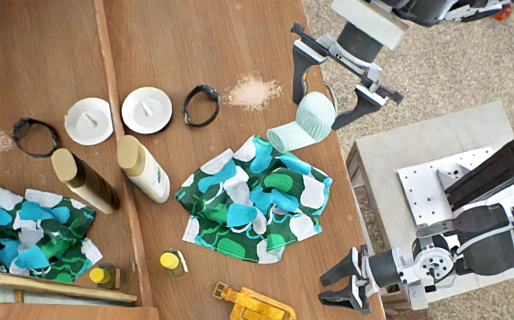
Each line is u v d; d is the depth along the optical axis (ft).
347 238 2.902
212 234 2.904
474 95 5.637
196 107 3.075
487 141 3.882
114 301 2.639
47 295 1.865
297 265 2.870
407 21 5.833
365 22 1.708
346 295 2.405
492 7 2.173
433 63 5.721
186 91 3.097
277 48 3.158
